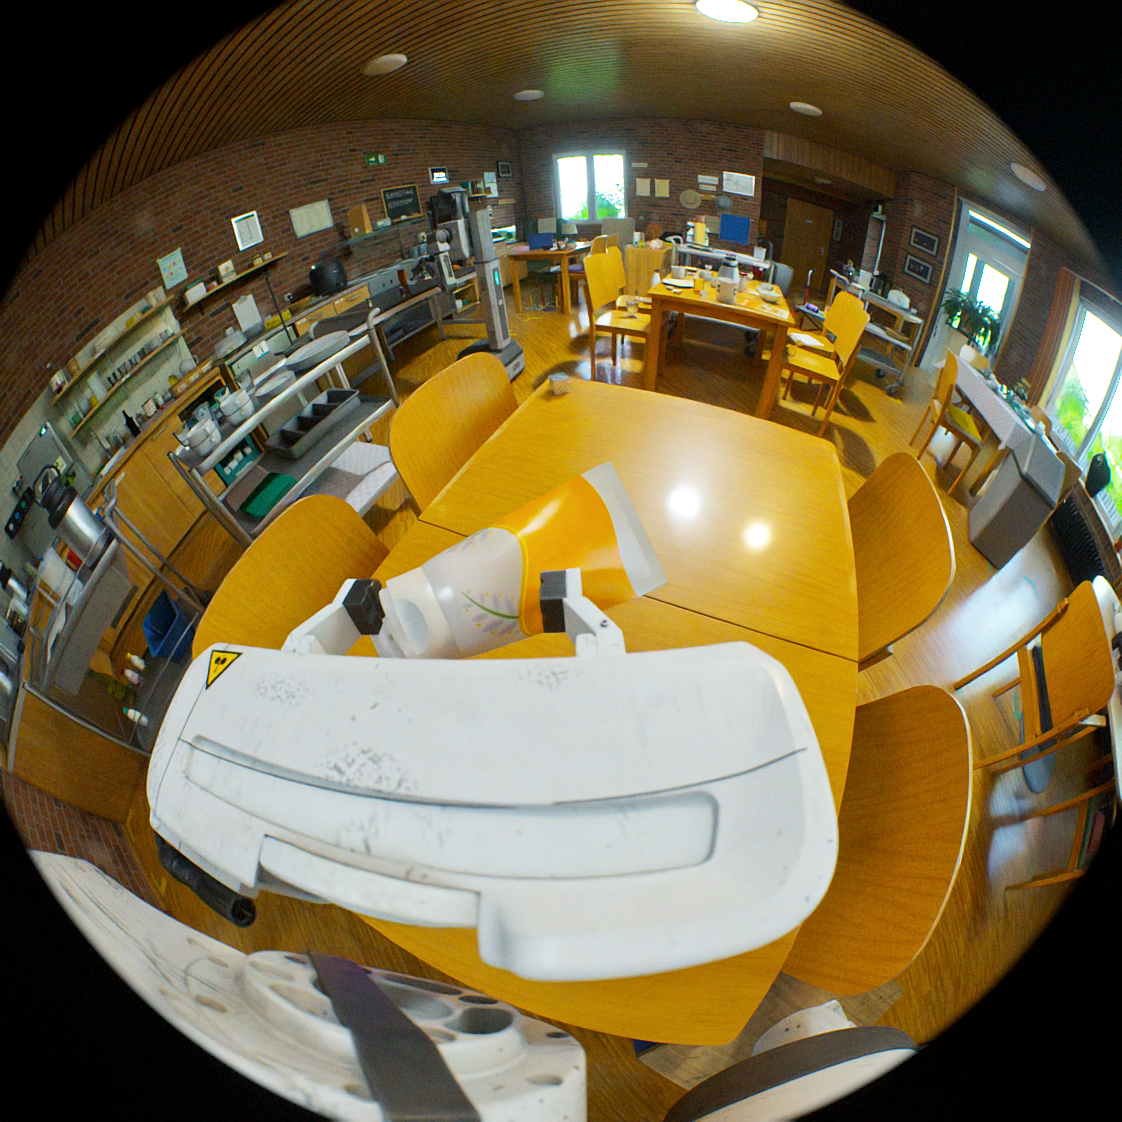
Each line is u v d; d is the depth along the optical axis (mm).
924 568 415
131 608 1304
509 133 3218
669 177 3402
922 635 1092
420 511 739
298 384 917
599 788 62
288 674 85
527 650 489
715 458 711
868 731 381
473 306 3880
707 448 733
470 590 126
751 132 2264
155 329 1190
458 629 123
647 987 199
